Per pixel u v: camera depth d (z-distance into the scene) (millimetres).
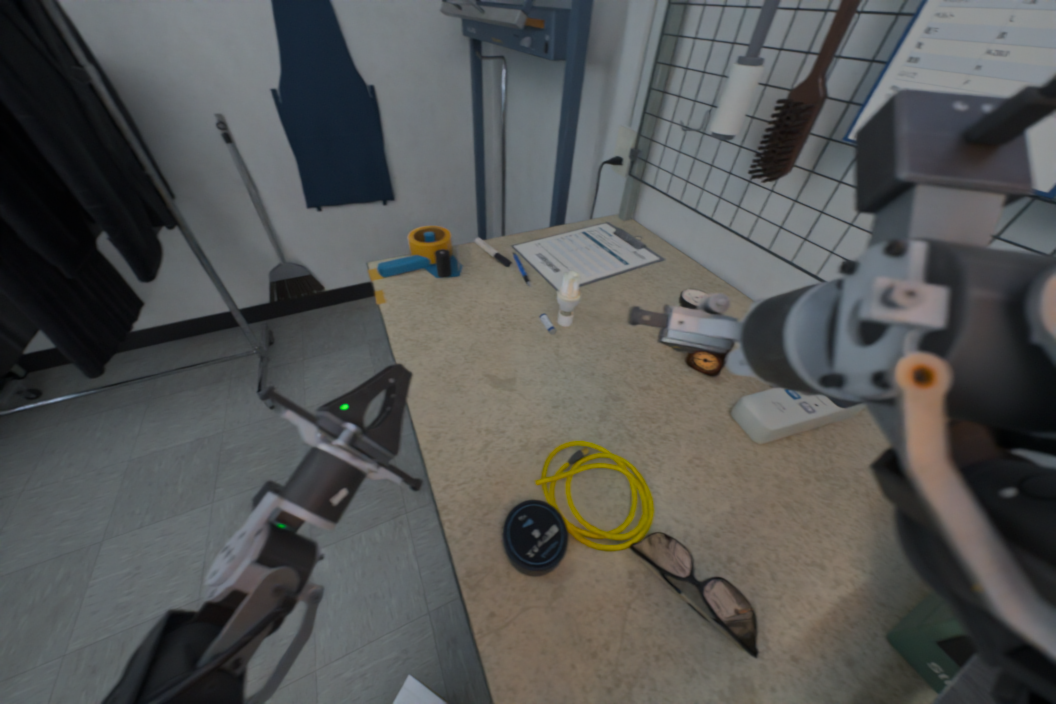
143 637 1044
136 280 1683
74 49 942
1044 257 107
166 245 1647
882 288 109
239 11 1307
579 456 521
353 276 2105
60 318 1149
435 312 764
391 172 1845
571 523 460
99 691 963
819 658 376
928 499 98
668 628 390
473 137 1761
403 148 1799
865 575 432
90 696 956
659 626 391
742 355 219
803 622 397
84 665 998
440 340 703
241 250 1784
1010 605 92
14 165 946
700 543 452
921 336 111
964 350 101
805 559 443
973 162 131
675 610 402
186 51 1314
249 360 1824
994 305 99
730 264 868
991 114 126
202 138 1475
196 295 1826
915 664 366
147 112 1368
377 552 1218
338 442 326
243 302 1941
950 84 449
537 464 523
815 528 469
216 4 1276
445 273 840
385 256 2109
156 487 1354
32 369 1725
